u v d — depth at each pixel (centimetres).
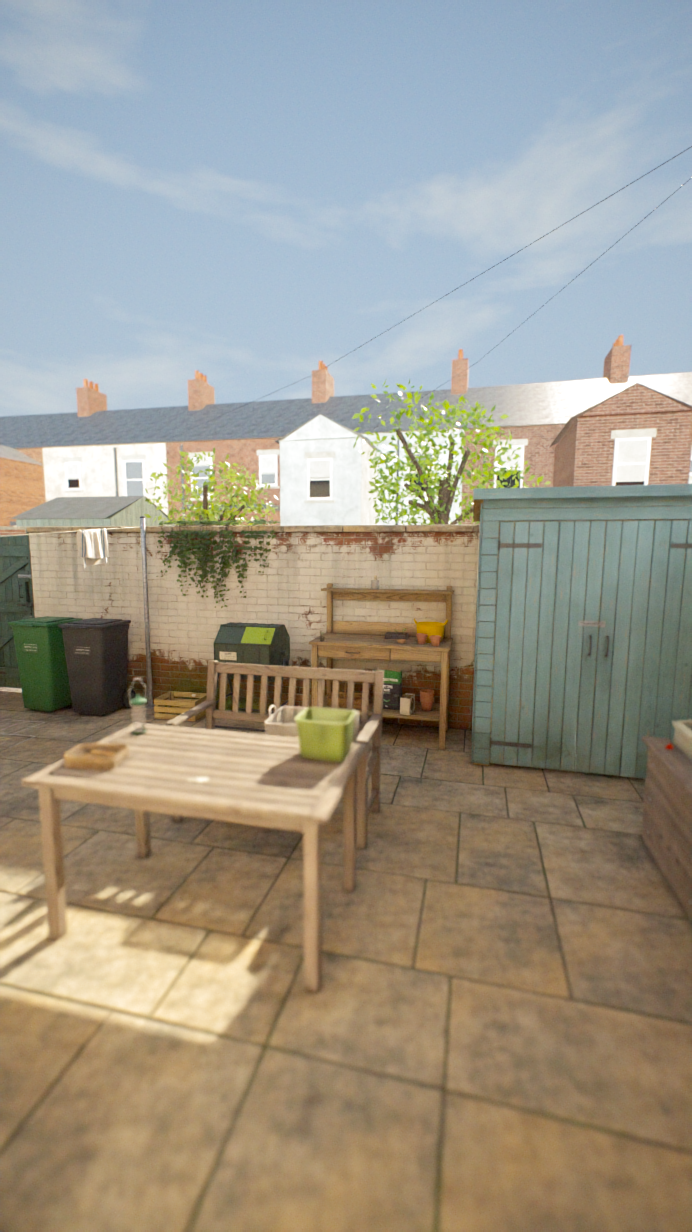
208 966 218.4
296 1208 139.7
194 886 269.5
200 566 551.1
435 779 396.5
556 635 395.2
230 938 233.9
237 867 285.6
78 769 233.4
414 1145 154.2
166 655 573.3
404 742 471.4
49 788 219.4
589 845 309.4
